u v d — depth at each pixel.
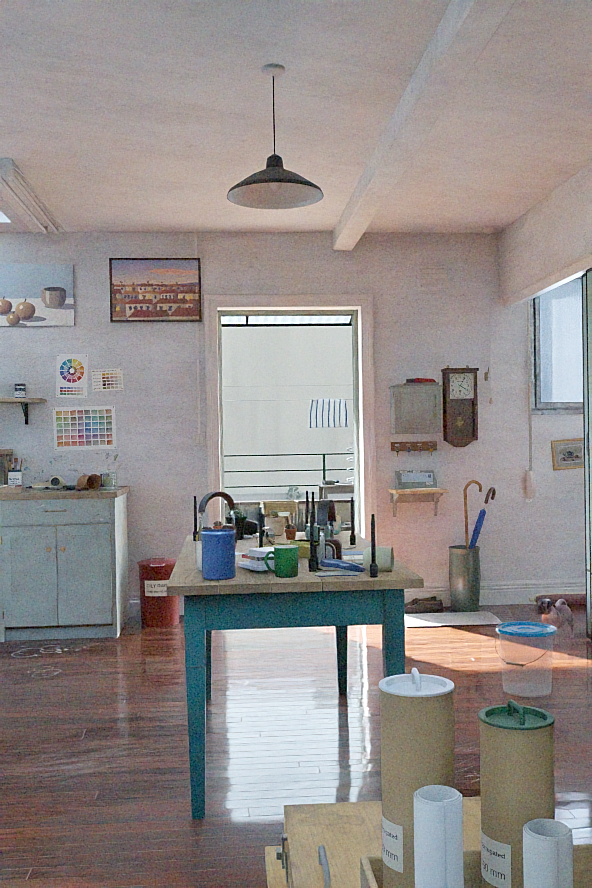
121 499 5.756
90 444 6.080
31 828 2.743
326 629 5.568
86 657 4.940
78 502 5.369
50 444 6.062
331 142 4.339
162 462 6.124
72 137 4.207
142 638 5.399
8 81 3.549
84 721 3.797
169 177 4.865
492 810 0.965
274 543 3.697
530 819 0.949
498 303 6.304
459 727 3.634
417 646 5.070
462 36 2.933
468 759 3.270
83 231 6.061
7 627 5.388
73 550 5.368
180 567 3.102
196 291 6.103
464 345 6.287
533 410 6.308
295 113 3.947
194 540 3.925
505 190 5.231
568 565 6.361
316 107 3.881
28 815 2.840
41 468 6.059
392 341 6.245
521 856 0.949
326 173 4.840
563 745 3.402
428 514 6.276
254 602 2.800
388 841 0.960
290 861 1.445
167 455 6.126
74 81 3.560
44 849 2.599
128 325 6.098
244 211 5.607
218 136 4.227
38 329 6.049
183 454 6.135
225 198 5.302
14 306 6.014
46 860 2.530
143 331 6.106
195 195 5.227
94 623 5.384
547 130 4.221
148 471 6.117
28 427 6.049
